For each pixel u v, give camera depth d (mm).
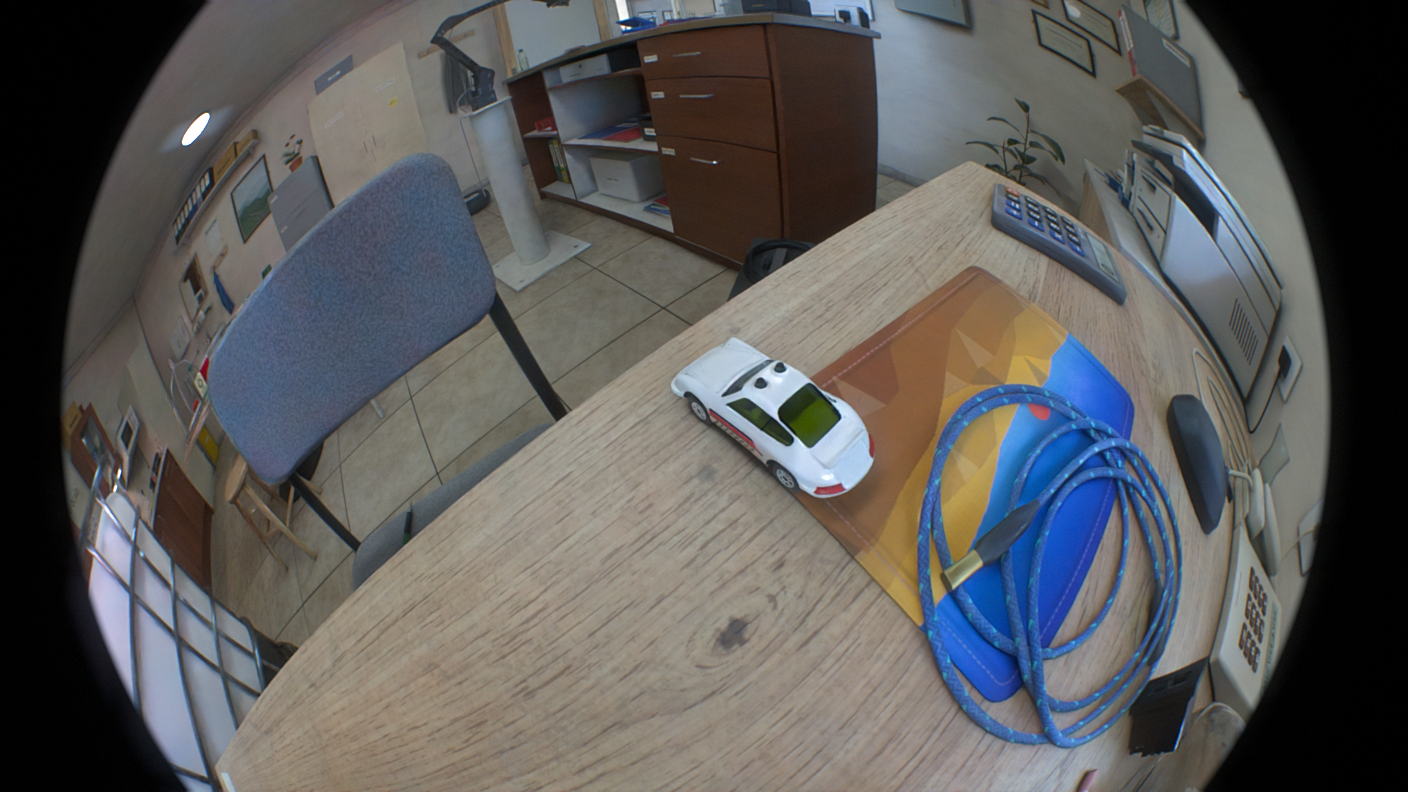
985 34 804
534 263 1757
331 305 282
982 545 92
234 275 1332
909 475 122
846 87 913
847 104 962
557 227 2012
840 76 870
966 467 119
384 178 252
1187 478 68
